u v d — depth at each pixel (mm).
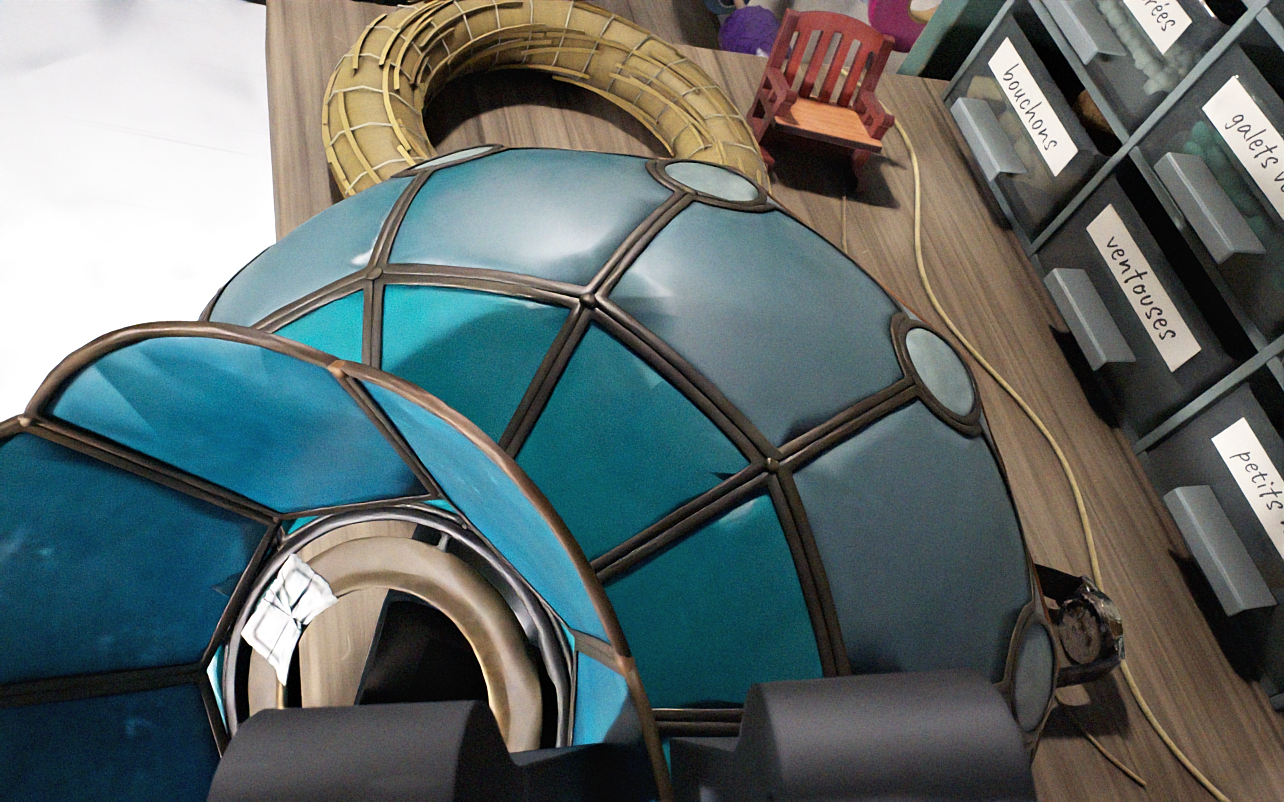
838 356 189
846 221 539
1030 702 198
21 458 155
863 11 1020
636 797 131
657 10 1276
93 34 538
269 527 186
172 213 491
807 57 1119
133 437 160
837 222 536
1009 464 476
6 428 150
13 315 434
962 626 183
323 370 139
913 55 696
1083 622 410
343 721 83
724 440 176
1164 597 461
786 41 530
